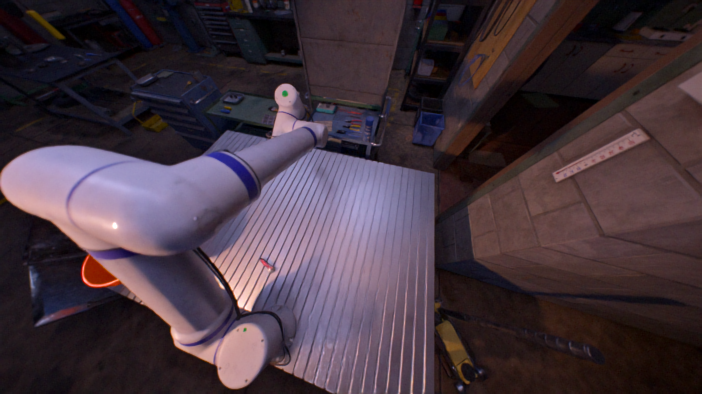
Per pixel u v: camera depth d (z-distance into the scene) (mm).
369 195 1092
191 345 468
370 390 635
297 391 1179
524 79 1217
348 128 1411
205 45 4625
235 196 279
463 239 1235
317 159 1285
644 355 1245
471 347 1285
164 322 1400
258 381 1208
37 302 992
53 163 217
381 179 1160
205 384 1205
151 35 4539
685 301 745
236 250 920
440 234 1586
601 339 1296
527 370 1214
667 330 1146
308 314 763
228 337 509
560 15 945
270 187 1139
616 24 2386
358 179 1162
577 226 614
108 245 257
